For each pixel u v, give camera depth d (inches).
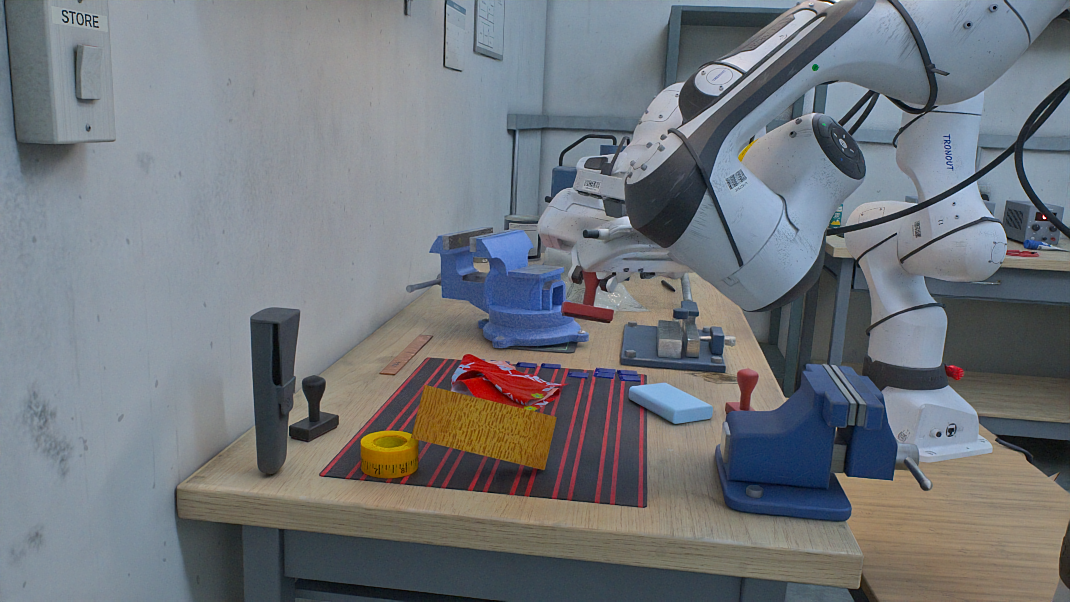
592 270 35.47
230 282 39.35
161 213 33.28
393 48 61.73
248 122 40.03
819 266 28.89
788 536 33.41
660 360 55.14
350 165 54.39
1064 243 139.41
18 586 26.74
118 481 31.67
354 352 55.83
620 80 149.40
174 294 34.63
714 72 39.85
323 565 37.94
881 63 26.52
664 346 55.67
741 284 28.51
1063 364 149.57
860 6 26.56
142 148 31.72
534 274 58.50
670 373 54.24
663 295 78.26
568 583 36.56
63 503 28.63
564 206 43.70
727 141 27.23
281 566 38.01
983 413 128.10
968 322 150.20
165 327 34.14
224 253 38.59
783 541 32.99
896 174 146.67
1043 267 120.48
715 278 28.81
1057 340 148.87
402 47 63.95
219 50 36.87
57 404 27.98
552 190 84.29
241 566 42.61
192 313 36.15
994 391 138.73
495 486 36.60
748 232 27.57
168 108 33.26
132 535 32.84
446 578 37.28
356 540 37.47
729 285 28.83
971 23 25.73
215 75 36.68
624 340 59.63
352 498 35.02
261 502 35.10
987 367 151.37
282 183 44.29
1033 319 148.67
